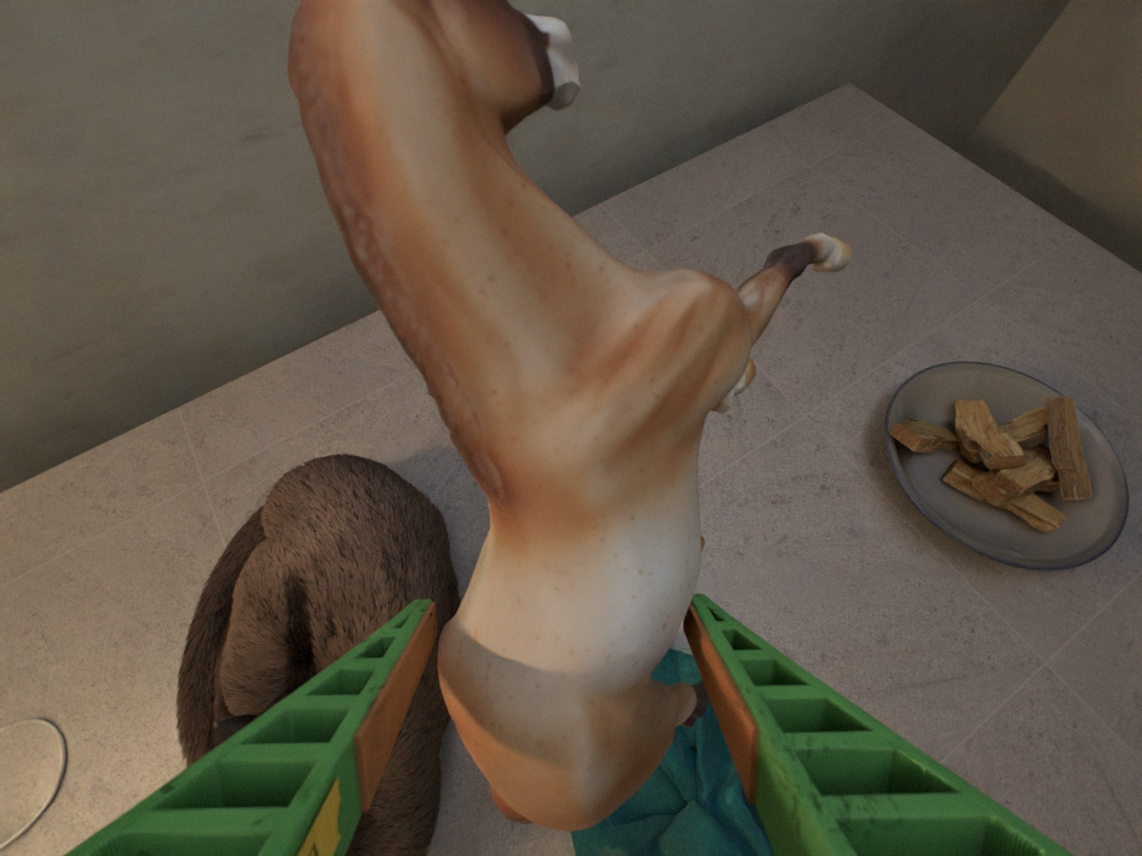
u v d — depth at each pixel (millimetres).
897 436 511
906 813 62
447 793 439
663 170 849
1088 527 488
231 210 537
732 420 590
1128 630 483
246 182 524
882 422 584
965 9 944
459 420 82
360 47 62
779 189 756
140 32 399
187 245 541
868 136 804
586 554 92
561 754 96
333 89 64
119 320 565
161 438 597
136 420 681
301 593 405
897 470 505
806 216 731
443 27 68
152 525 551
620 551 93
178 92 439
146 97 431
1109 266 677
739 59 747
